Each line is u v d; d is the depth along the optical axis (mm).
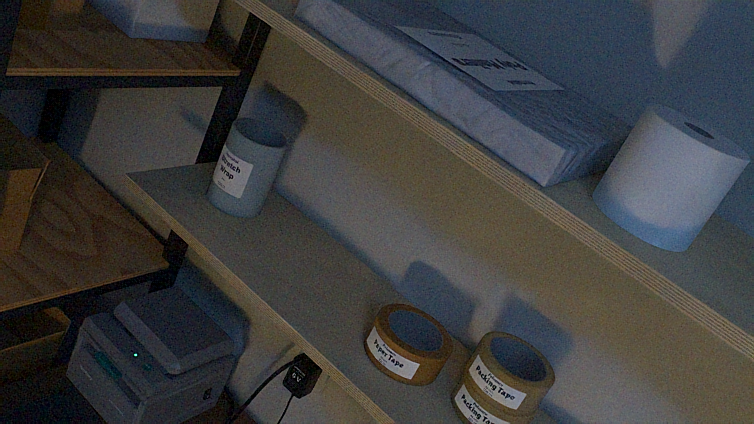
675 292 657
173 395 1220
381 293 1158
